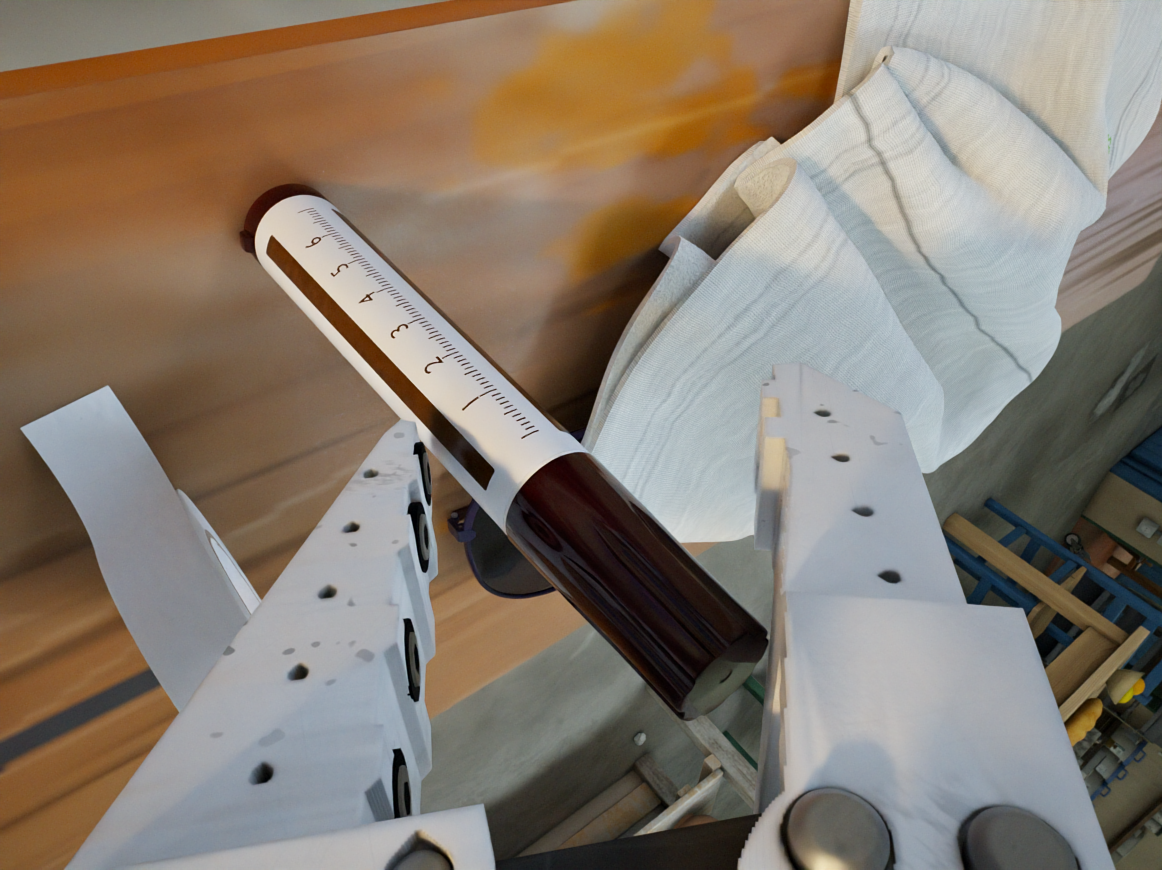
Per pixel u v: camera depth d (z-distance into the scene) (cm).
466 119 17.3
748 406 23.7
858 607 6.2
